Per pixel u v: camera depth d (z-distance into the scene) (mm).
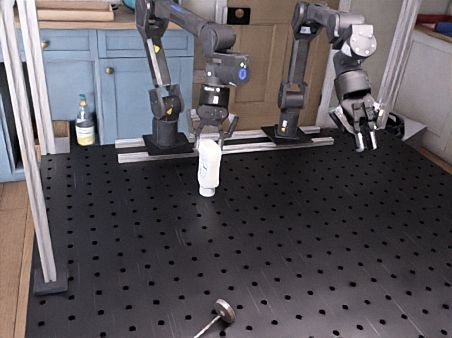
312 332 780
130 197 1110
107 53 2167
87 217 1024
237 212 1087
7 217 2136
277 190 1193
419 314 836
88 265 886
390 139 1550
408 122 2907
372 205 1162
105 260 902
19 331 1569
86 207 1059
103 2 2289
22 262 1874
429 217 1132
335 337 774
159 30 1220
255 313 808
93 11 2050
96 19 2069
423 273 940
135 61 2231
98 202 1081
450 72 2861
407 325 810
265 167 1302
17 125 656
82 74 2592
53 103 2624
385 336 784
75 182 1153
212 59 2847
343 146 1470
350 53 893
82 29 2074
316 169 1314
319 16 1082
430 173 1346
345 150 1444
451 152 2906
